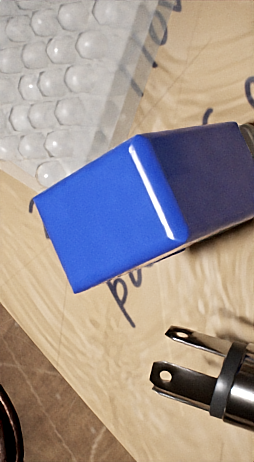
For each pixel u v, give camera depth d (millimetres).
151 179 164
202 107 220
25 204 267
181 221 164
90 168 172
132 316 250
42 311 272
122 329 253
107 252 174
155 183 164
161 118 229
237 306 227
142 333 249
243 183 190
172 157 170
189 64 220
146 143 165
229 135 194
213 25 213
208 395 197
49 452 286
